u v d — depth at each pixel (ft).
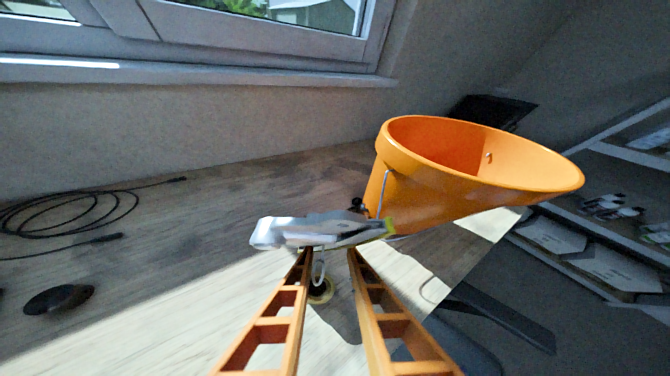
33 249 0.920
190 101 1.180
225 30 1.075
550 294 3.206
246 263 0.991
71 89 0.892
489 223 1.477
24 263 0.867
